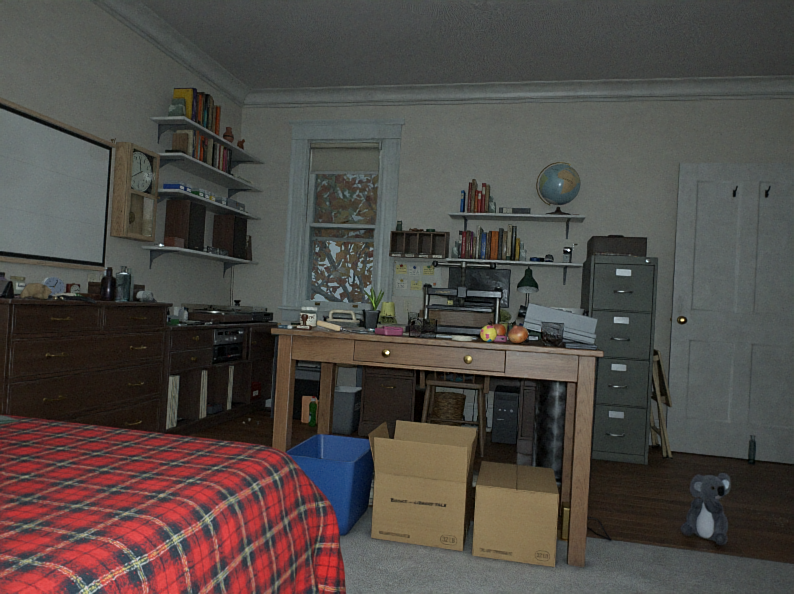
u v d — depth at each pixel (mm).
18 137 2939
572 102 4569
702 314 4144
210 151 4260
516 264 4495
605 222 4494
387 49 4098
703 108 4364
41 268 3142
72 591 692
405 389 4069
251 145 5148
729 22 3457
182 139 4011
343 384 4910
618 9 3386
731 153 4315
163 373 3442
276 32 3932
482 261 4450
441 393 4480
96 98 3466
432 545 2276
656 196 4419
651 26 3560
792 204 4031
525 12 3482
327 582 1339
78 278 3404
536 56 4073
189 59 4306
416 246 4800
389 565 2092
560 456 3231
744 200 4097
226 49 4249
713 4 3272
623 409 3807
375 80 4681
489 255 4460
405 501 2303
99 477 1066
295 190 5032
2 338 2395
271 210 5091
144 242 3968
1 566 709
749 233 4083
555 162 4586
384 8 3531
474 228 4709
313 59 4340
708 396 4129
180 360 3665
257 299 5098
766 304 4054
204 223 4259
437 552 2226
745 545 2483
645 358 3786
